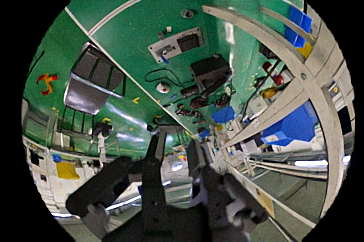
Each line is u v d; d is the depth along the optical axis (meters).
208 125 1.972
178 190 7.136
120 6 0.156
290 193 1.217
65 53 0.394
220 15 0.223
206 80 0.586
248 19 0.150
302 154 1.955
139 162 0.065
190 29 0.367
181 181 9.495
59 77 0.542
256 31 0.151
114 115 1.933
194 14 0.300
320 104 0.073
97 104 1.113
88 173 2.790
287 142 0.377
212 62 0.548
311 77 0.078
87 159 1.575
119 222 1.828
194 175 0.082
